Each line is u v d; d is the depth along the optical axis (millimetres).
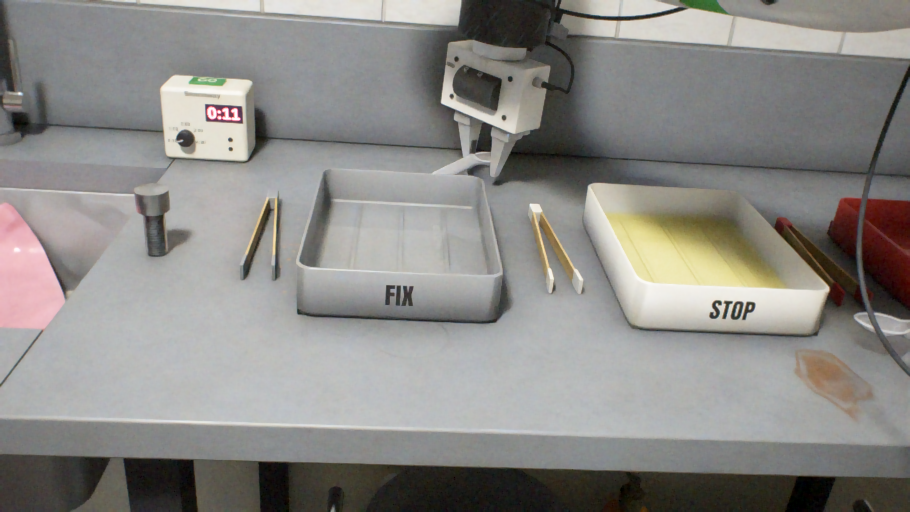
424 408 587
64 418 547
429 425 570
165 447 561
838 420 615
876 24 471
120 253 761
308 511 1412
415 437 569
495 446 576
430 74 1054
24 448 555
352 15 1031
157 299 692
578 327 707
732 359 681
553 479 1408
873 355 705
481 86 905
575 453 583
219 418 558
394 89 1061
